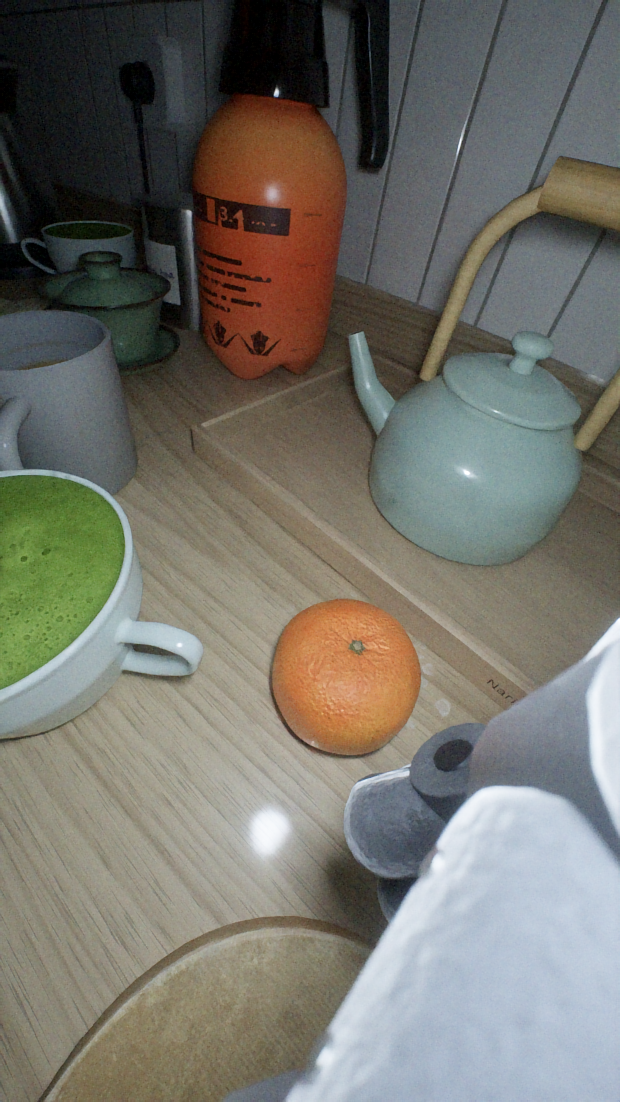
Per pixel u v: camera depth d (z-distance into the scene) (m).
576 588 0.233
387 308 0.405
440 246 0.353
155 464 0.271
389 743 0.168
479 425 0.194
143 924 0.121
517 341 0.188
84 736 0.156
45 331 0.221
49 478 0.160
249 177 0.240
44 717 0.122
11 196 0.436
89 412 0.200
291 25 0.206
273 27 0.206
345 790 0.154
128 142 0.532
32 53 0.560
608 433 0.330
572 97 0.248
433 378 0.228
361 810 0.059
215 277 0.294
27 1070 0.097
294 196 0.248
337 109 0.345
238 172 0.239
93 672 0.128
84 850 0.132
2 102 0.388
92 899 0.123
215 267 0.288
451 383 0.201
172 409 0.319
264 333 0.315
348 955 0.103
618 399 0.179
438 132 0.306
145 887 0.127
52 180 0.706
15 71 0.376
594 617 0.220
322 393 0.347
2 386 0.171
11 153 0.417
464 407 0.200
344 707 0.132
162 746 0.157
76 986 0.109
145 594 0.203
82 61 0.506
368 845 0.056
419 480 0.212
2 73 0.368
